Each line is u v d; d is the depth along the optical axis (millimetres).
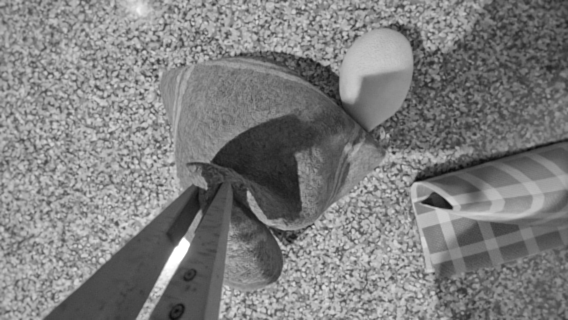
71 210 209
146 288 61
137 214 206
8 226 212
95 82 205
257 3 196
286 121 139
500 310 191
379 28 153
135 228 206
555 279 189
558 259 188
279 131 136
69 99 207
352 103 158
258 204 108
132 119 204
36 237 211
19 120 209
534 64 186
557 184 154
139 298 58
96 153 206
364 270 196
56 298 211
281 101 142
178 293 51
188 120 147
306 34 195
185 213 80
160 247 68
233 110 138
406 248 194
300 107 145
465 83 189
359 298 197
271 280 128
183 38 200
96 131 206
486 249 187
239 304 202
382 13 191
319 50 195
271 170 142
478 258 188
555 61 185
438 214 189
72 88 206
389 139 193
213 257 60
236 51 198
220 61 163
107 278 55
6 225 212
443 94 190
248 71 153
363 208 195
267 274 125
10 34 208
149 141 204
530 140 188
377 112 154
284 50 196
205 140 143
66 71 206
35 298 212
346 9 193
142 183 205
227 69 155
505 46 187
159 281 206
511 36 187
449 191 154
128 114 204
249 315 202
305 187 136
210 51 199
